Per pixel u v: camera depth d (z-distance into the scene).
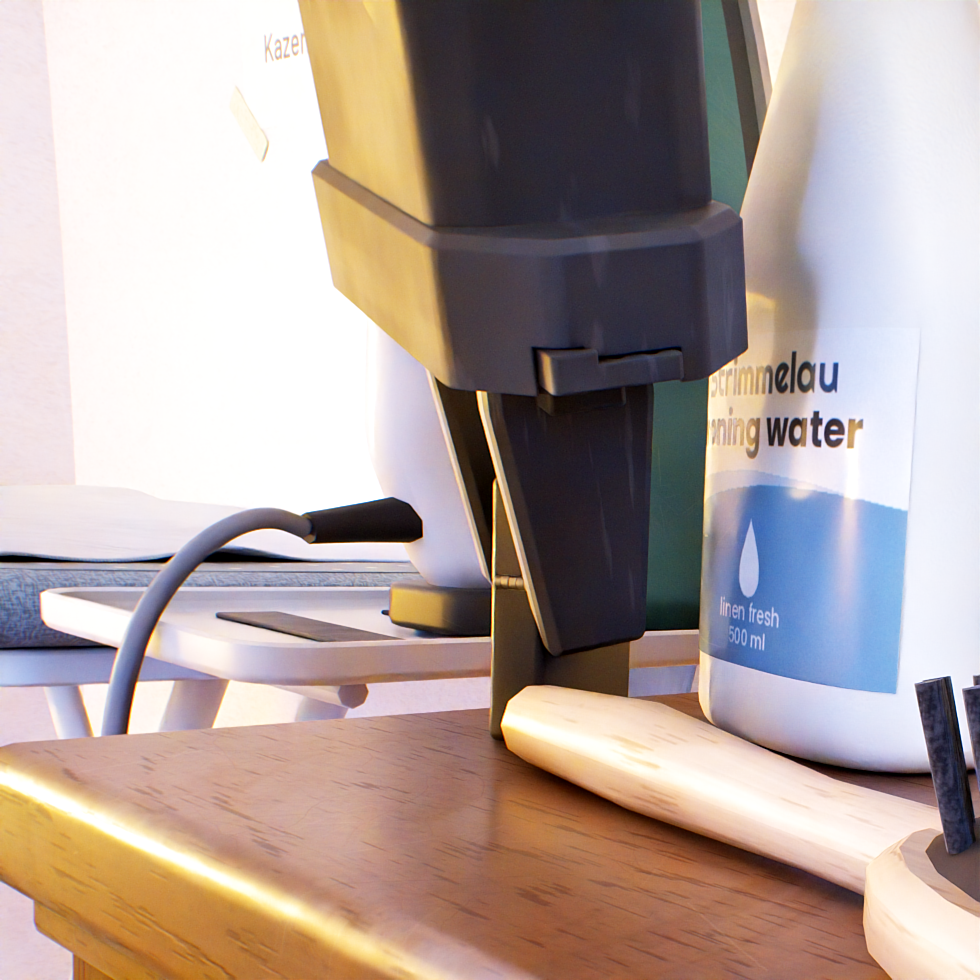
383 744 0.301
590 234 0.240
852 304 0.285
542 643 0.305
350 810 0.244
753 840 0.219
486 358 0.246
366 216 0.274
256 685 1.245
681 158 0.256
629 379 0.245
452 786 0.266
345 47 0.266
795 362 0.296
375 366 0.473
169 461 1.322
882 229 0.282
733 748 0.228
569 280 0.238
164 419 1.321
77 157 1.388
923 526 0.285
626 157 0.251
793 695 0.304
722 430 0.324
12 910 1.488
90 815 0.247
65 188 1.413
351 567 0.619
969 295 0.281
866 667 0.291
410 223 0.252
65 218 1.421
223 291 1.223
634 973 0.172
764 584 0.309
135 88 1.293
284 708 1.214
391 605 0.507
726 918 0.196
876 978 0.175
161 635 0.430
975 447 0.286
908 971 0.158
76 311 1.426
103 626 0.458
